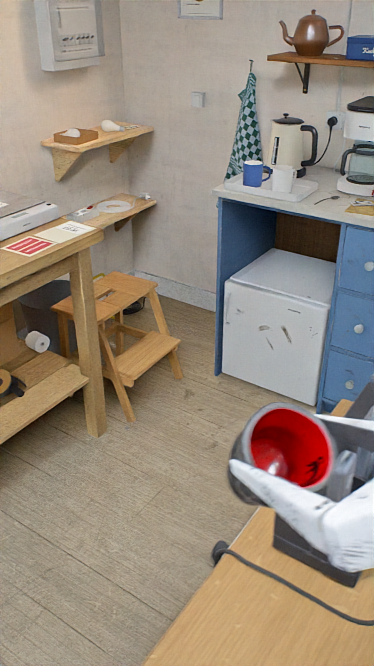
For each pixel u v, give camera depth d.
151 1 2.746
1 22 2.352
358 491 0.382
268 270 2.611
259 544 0.822
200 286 3.322
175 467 2.255
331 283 2.497
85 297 2.077
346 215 2.053
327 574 0.770
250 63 2.603
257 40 2.542
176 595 1.783
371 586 0.765
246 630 0.713
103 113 2.971
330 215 2.084
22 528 2.004
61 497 2.124
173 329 3.156
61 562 1.885
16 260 1.770
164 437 2.404
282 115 2.622
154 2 2.740
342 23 2.322
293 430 0.540
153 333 2.669
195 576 1.840
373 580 0.772
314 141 2.358
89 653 1.629
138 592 1.792
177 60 2.800
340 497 0.725
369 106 2.097
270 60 2.344
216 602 0.745
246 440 0.500
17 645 1.649
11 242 1.894
